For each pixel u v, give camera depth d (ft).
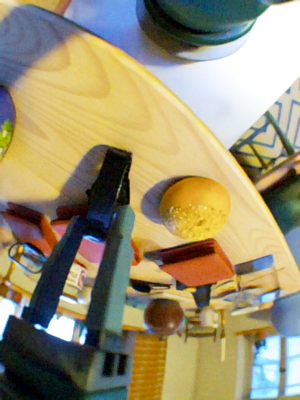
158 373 2.781
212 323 1.746
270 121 1.940
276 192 1.532
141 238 0.775
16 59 0.258
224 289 1.304
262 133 2.581
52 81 0.323
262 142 2.705
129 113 0.386
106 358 0.175
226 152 0.446
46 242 0.802
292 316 2.017
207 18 0.215
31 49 0.247
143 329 3.682
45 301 0.277
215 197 0.446
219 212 0.454
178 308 1.470
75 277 1.031
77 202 0.654
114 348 0.196
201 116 0.824
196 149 0.436
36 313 0.248
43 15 0.183
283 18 0.313
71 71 0.308
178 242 0.772
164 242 0.784
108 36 0.556
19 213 0.750
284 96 1.976
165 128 0.406
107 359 0.173
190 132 0.404
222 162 0.451
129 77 0.321
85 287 1.713
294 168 1.426
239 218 0.609
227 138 0.888
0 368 1.165
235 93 0.697
